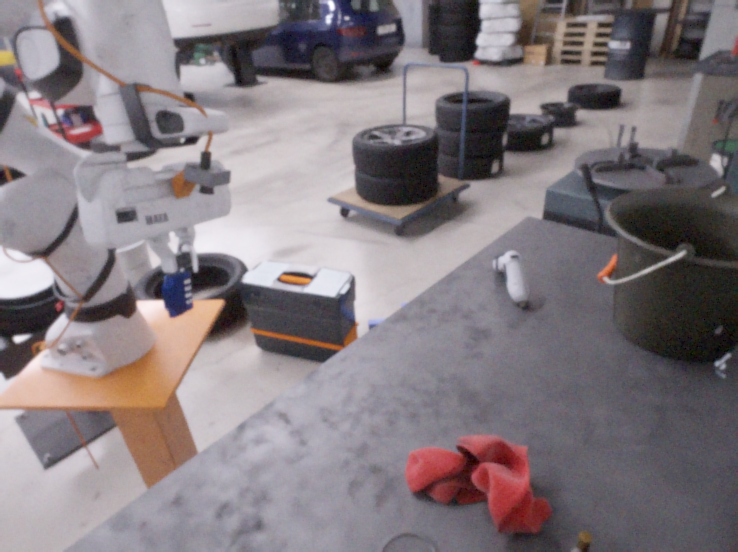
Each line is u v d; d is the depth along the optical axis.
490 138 3.999
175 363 0.971
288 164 4.891
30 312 1.786
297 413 0.850
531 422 0.801
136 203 0.497
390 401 0.860
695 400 0.819
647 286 0.863
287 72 10.051
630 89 6.776
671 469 0.712
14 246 0.773
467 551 0.629
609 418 0.798
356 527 0.666
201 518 0.692
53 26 0.481
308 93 7.987
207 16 5.924
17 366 1.738
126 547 0.662
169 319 1.104
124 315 0.953
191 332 1.056
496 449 0.695
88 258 0.869
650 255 0.829
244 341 2.484
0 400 0.912
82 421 2.066
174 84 0.516
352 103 7.129
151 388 0.914
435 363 0.937
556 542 0.632
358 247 3.279
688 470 0.708
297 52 8.777
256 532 0.669
